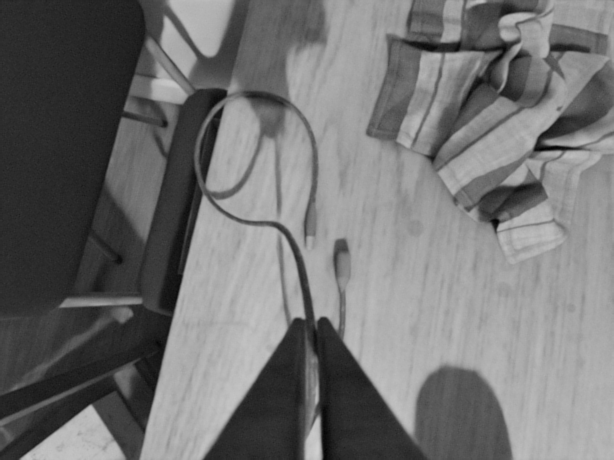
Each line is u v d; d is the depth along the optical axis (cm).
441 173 27.6
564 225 29.0
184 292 28.7
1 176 31.2
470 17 31.4
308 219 28.6
